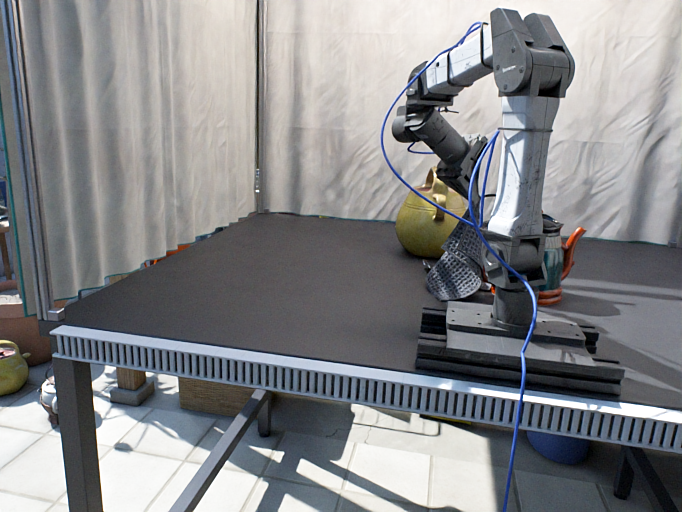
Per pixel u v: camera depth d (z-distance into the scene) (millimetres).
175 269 1163
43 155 880
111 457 1898
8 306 2356
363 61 1680
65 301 2573
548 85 701
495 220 761
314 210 1851
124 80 1045
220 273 1149
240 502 1706
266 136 1810
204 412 2206
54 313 853
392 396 726
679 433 650
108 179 1050
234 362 766
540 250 758
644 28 1499
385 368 748
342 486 1800
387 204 1795
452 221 1300
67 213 926
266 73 1758
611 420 668
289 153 1834
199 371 786
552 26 726
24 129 778
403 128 981
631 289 1162
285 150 1831
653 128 1557
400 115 1008
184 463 1882
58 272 938
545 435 1986
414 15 1621
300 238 1505
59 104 888
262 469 1868
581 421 677
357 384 734
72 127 931
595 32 1526
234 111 1587
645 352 837
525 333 752
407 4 1622
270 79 1757
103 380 2428
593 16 1517
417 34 1631
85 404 924
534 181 726
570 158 1621
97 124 1008
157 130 1177
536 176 725
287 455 1951
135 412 2184
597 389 701
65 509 1645
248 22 1657
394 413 2260
